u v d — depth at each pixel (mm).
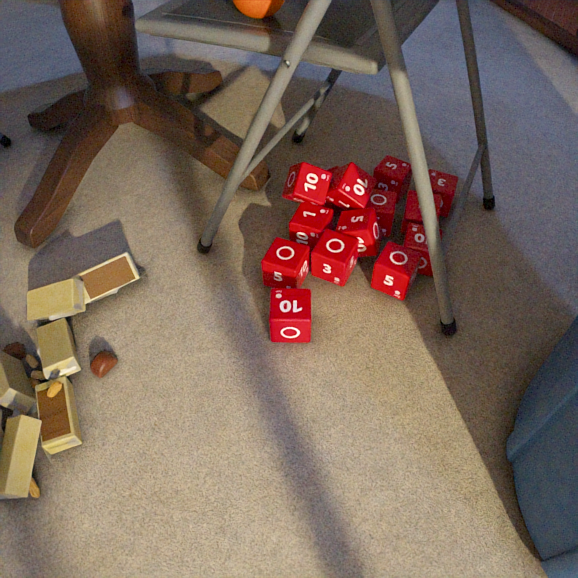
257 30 603
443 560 606
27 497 655
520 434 619
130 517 644
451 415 737
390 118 1240
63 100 1087
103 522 638
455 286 893
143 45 1561
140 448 708
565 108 1312
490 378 775
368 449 707
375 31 600
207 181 1081
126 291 890
